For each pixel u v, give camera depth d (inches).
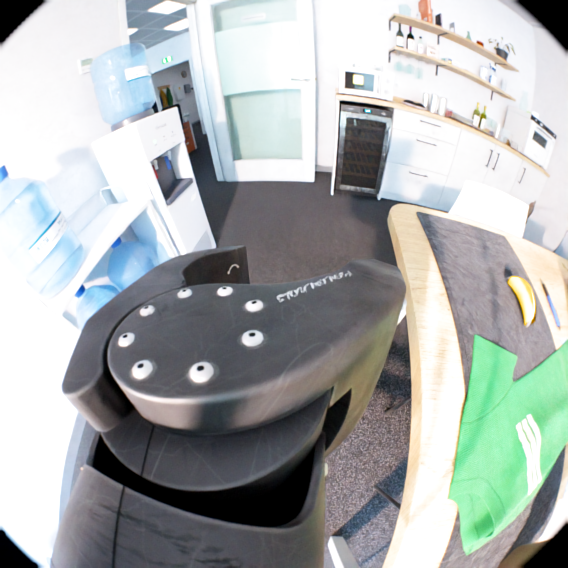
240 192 79.01
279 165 77.37
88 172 27.18
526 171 37.21
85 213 29.31
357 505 21.06
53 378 23.12
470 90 38.17
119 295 2.36
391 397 32.11
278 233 60.95
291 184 80.69
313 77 48.59
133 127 22.46
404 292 2.55
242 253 5.19
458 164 50.10
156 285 2.58
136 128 22.75
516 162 37.59
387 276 2.90
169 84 171.10
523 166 36.75
